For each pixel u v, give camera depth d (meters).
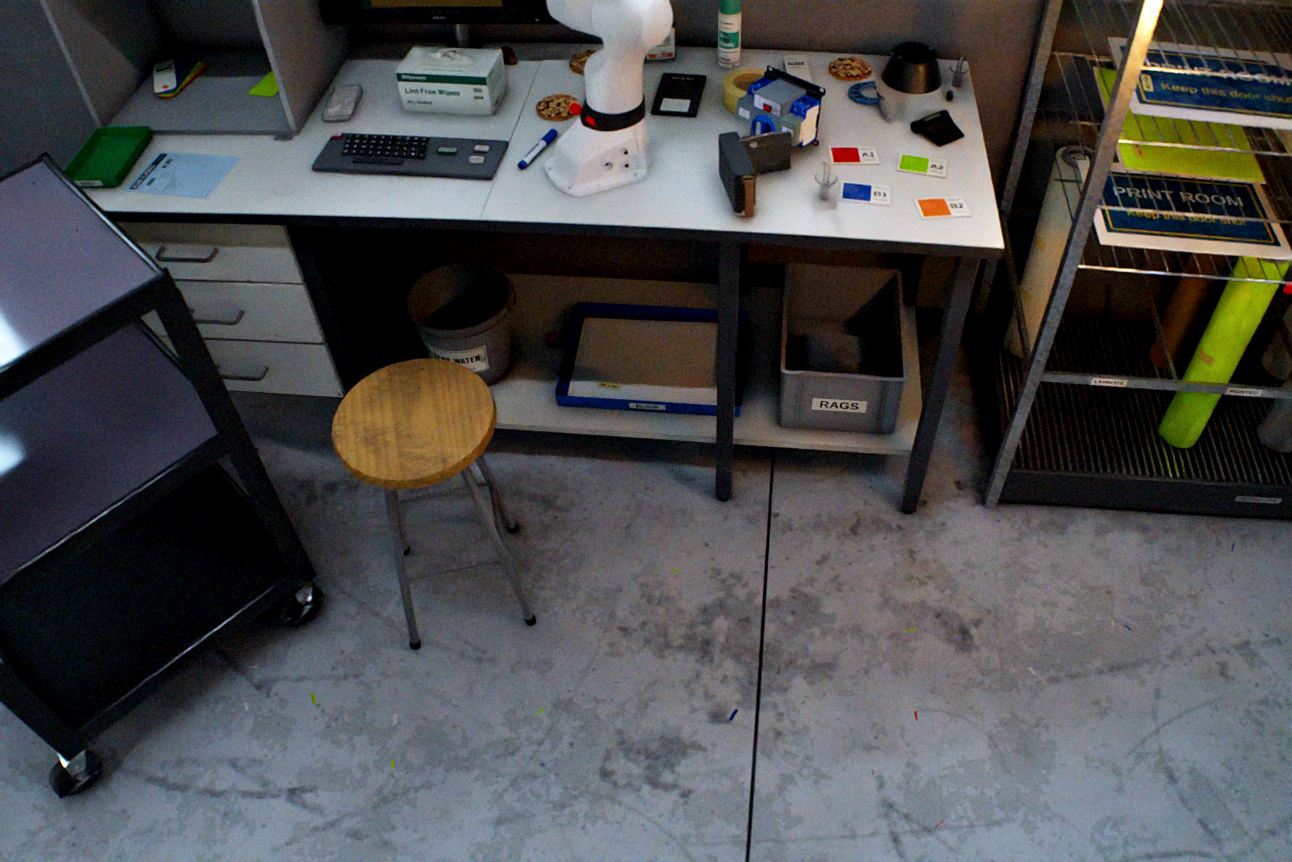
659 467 2.732
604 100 1.946
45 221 1.783
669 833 2.095
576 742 2.232
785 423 2.561
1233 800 2.093
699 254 2.911
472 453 1.976
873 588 2.475
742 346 2.758
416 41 2.480
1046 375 2.250
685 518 2.623
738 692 2.305
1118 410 2.645
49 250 1.726
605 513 2.638
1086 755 2.177
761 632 2.409
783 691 2.303
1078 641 2.362
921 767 2.175
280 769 2.192
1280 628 2.363
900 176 2.053
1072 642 2.361
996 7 2.260
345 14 2.237
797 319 2.812
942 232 1.934
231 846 2.077
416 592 2.491
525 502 2.665
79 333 1.596
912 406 2.613
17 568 1.733
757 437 2.556
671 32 2.302
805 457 2.744
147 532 2.379
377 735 2.246
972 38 2.325
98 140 2.216
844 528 2.592
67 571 2.307
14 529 1.800
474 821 2.116
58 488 1.862
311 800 2.145
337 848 2.077
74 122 2.749
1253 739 2.182
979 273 2.851
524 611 2.389
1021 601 2.439
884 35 2.347
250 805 2.137
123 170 2.112
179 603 2.248
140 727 2.255
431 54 2.193
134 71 2.329
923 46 2.273
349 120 2.238
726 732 2.242
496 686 2.324
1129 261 2.755
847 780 2.161
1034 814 2.096
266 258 2.157
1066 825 2.077
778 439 2.551
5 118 2.756
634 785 2.165
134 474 1.882
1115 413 2.778
